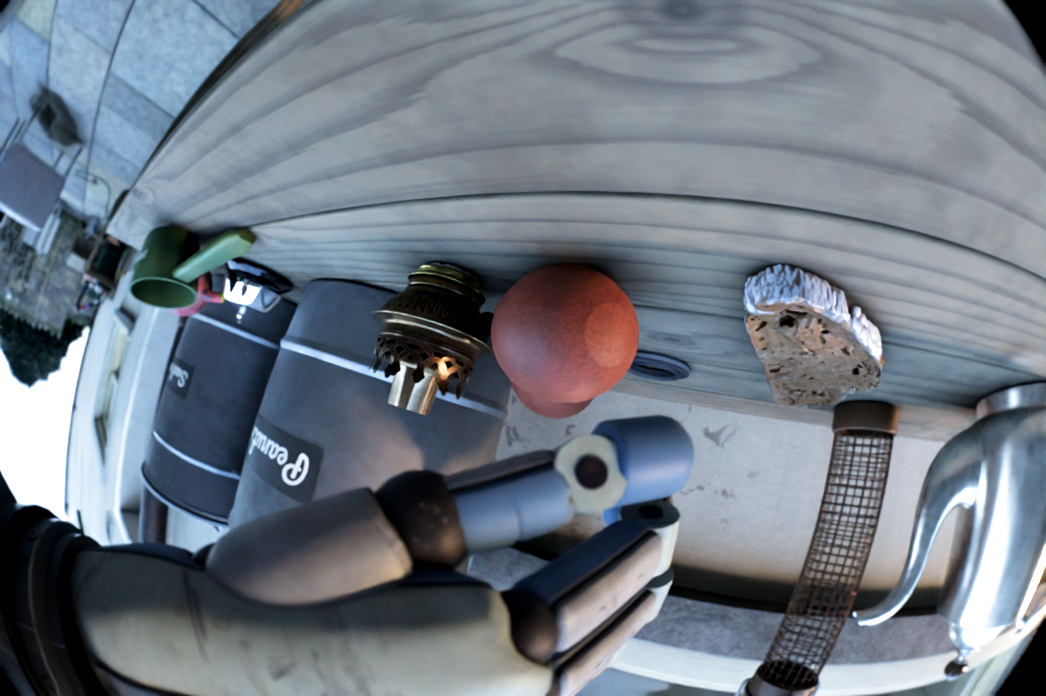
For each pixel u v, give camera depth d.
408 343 0.201
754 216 0.102
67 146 1.446
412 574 0.051
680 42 0.058
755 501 0.397
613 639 0.061
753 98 0.063
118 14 0.512
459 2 0.061
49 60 0.521
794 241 0.104
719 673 0.304
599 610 0.054
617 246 0.148
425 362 0.192
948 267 0.070
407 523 0.055
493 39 0.070
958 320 0.087
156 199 0.211
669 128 0.083
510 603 0.051
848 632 0.241
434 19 0.067
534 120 0.095
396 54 0.079
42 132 1.167
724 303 0.164
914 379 0.152
